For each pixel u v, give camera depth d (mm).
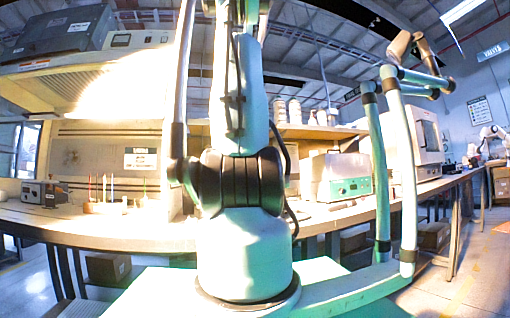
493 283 481
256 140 171
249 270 130
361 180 833
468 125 2452
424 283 911
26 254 1083
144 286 262
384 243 180
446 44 2643
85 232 321
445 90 257
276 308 120
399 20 2135
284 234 153
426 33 2460
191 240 385
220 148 172
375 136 209
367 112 220
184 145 150
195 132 1110
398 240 1073
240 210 152
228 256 133
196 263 410
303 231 463
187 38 157
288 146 1388
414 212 146
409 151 158
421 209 3055
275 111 1192
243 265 131
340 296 134
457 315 463
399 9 2190
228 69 170
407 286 967
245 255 133
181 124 147
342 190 776
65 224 343
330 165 795
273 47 3622
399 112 168
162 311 201
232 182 154
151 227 452
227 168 159
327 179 775
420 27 2441
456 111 2715
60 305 549
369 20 1838
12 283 581
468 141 2463
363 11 1677
